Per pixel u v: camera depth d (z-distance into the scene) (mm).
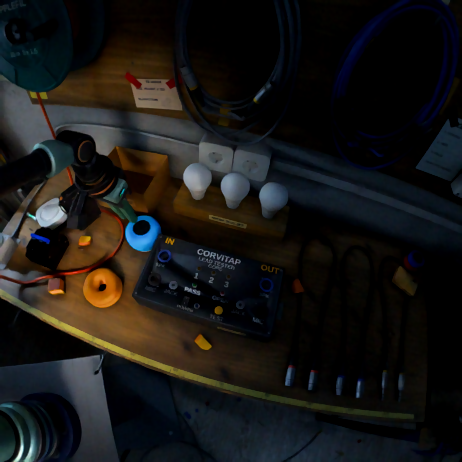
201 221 691
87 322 535
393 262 664
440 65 287
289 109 469
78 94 549
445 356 531
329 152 525
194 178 585
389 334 558
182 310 503
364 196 595
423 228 631
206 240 663
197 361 515
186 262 556
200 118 545
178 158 697
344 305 588
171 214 697
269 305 519
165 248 570
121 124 634
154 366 502
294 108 463
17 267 584
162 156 676
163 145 668
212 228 682
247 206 668
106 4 346
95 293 532
